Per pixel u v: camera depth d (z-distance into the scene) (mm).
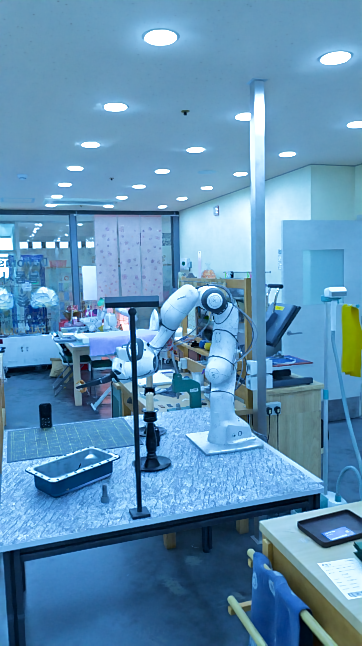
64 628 2400
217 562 2897
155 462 2090
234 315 2251
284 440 3384
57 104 3130
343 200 5365
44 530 1606
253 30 2218
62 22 2102
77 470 2047
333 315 3060
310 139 4181
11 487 1932
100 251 8798
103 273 8947
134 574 2805
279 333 3329
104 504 1771
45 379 7901
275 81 2839
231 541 3113
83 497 1830
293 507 1839
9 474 2057
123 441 2402
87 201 7346
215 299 2161
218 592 2631
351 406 5468
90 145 4165
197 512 1711
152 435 2081
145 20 2103
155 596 2613
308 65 2625
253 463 2101
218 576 2766
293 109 3360
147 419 2066
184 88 2909
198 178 5871
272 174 5745
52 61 2488
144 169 5251
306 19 2133
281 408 3352
